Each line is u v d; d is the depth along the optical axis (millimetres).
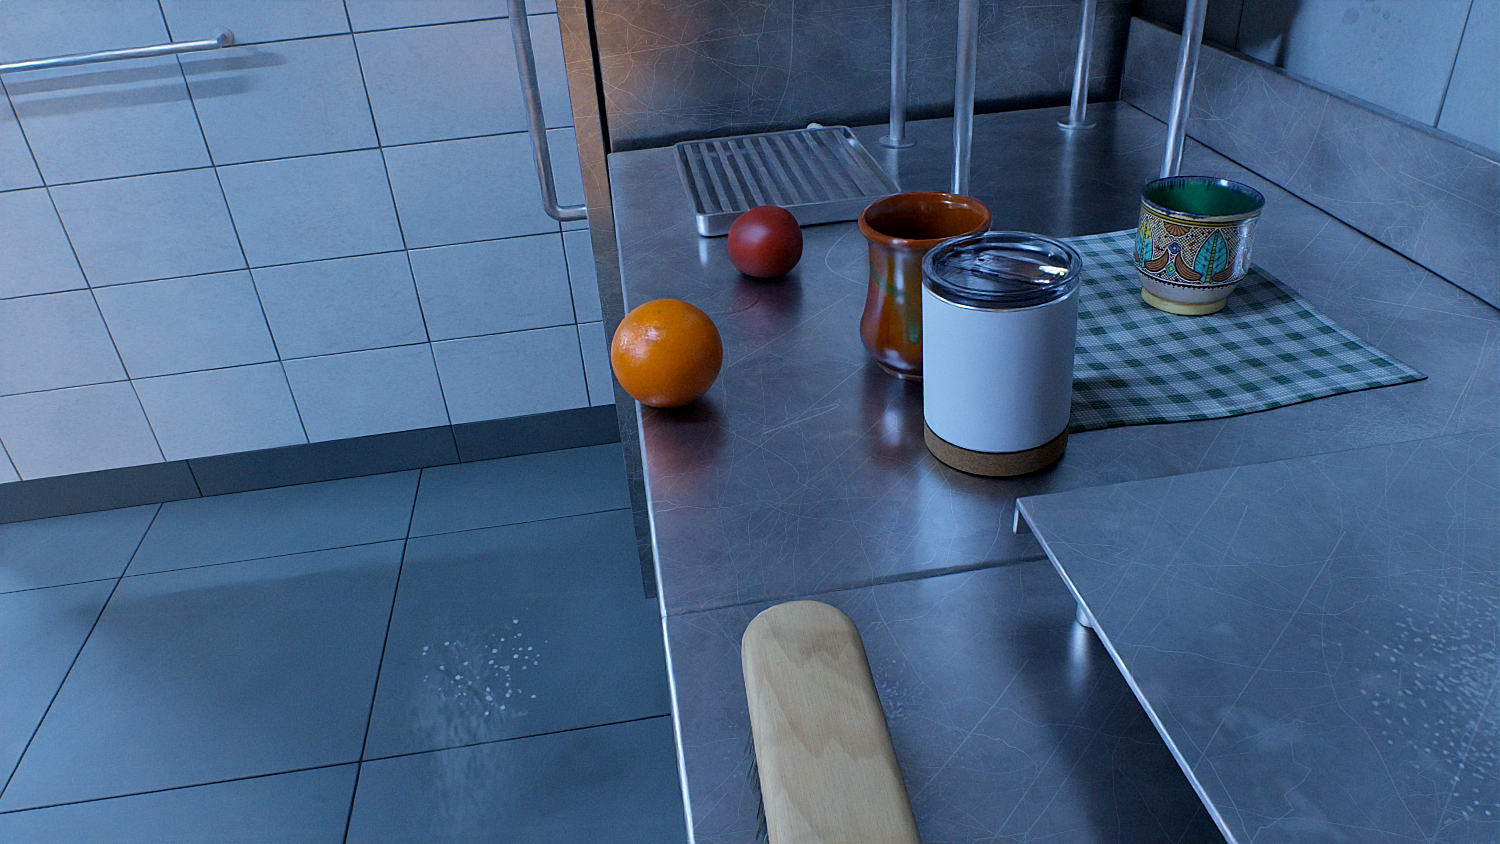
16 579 1989
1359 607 416
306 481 2208
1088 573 445
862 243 916
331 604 1868
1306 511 471
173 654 1779
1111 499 488
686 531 577
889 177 990
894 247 642
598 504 2081
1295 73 947
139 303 1944
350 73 1783
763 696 386
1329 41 927
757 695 387
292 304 1992
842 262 883
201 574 1966
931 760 433
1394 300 761
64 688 1722
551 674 1685
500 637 1767
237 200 1870
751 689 392
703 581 540
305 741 1593
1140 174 1025
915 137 1159
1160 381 681
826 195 972
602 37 1157
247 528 2087
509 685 1670
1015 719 448
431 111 1838
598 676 1675
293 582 1929
